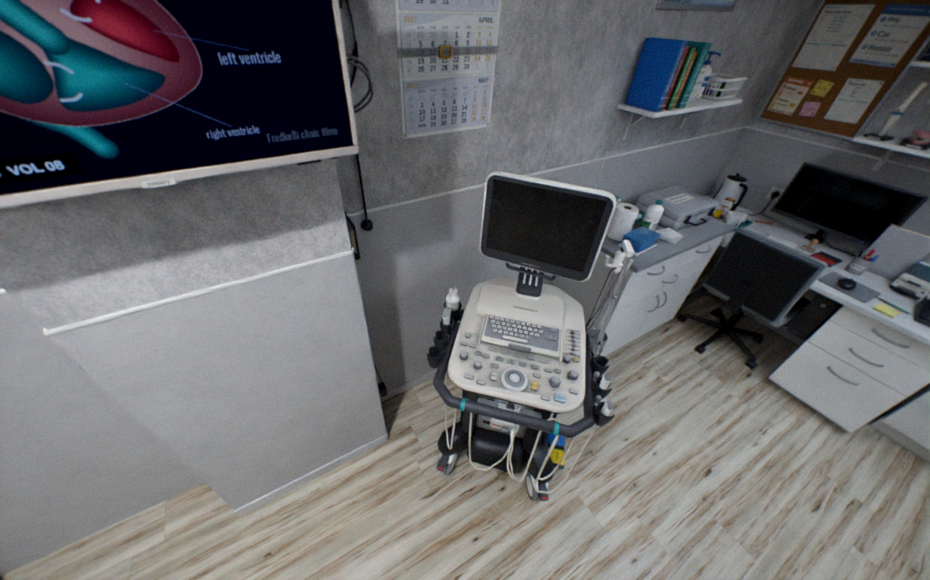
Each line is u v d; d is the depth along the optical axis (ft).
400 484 5.596
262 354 3.713
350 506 5.335
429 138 4.121
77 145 1.771
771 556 4.985
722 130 7.403
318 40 2.021
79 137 1.758
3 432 3.588
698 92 5.650
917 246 5.809
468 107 4.137
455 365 3.830
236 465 4.517
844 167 6.699
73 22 1.545
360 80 3.404
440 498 5.453
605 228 3.387
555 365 3.829
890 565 4.940
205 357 3.390
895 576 4.844
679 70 4.795
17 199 1.769
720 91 5.886
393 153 4.002
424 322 6.023
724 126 7.351
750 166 7.956
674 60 4.619
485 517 5.268
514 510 5.351
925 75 5.635
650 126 6.095
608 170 6.184
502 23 3.781
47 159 1.745
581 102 4.986
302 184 2.933
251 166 2.211
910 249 5.881
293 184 2.897
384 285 5.070
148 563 4.740
